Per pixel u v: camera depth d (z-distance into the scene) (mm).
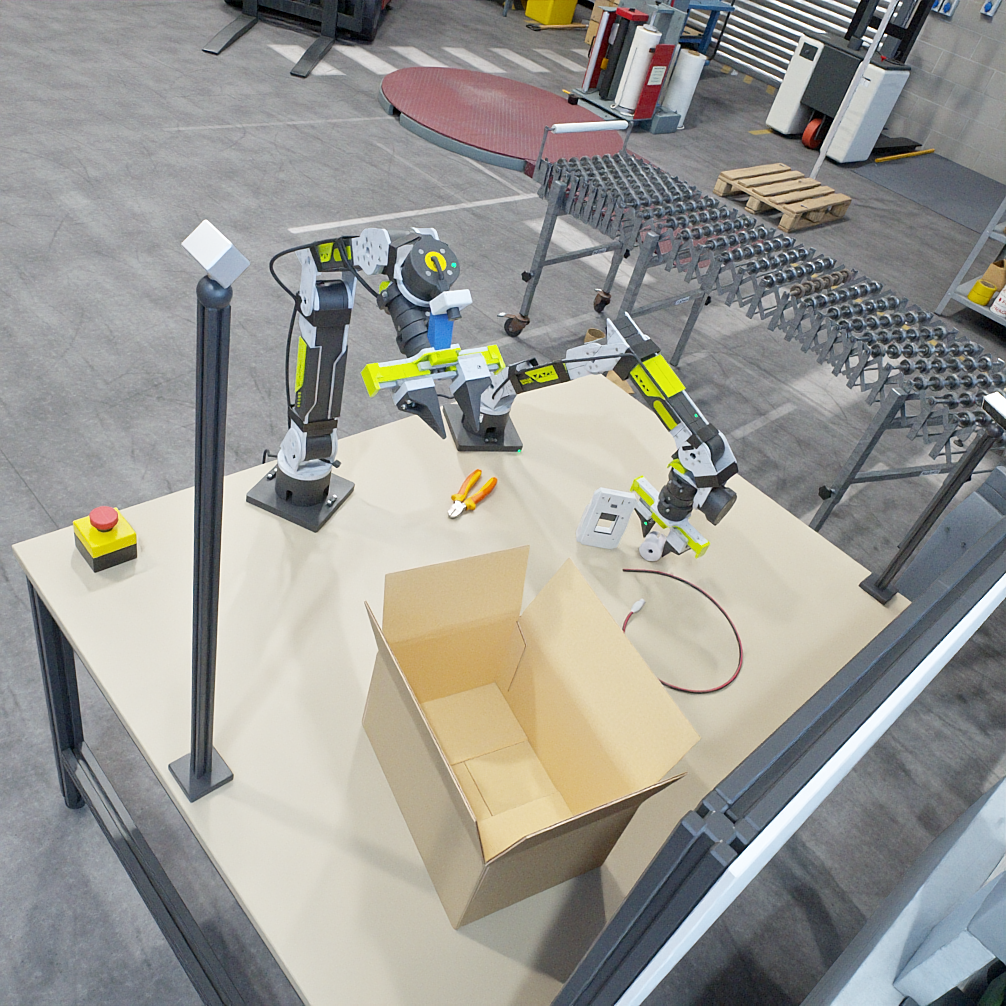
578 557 1603
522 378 1659
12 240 3318
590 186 3186
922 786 2324
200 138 4462
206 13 6138
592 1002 531
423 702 1268
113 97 4602
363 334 3396
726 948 1859
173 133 4431
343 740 1201
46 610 1379
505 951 1037
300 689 1248
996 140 7667
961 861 1290
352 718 1231
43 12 5354
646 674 1066
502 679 1298
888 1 7848
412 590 1108
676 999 1754
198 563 869
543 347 3651
